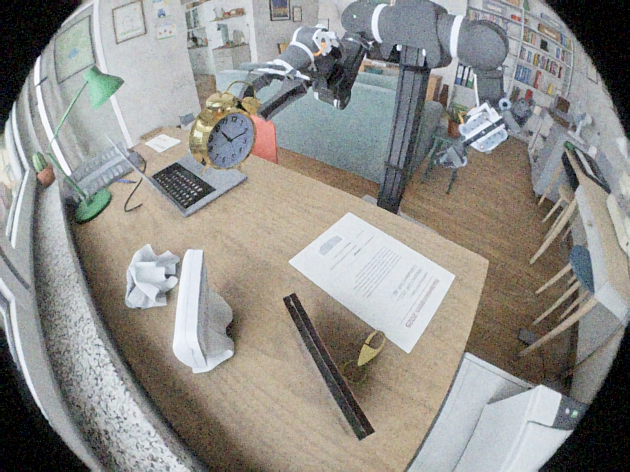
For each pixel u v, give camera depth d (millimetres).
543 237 1512
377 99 1332
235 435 288
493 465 202
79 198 677
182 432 281
